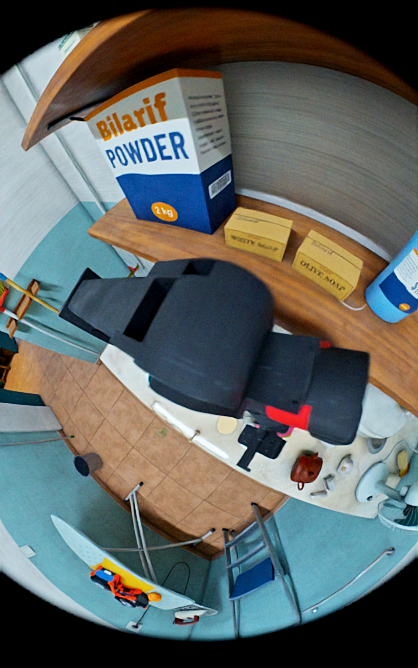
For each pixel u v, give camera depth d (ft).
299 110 0.319
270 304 0.283
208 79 0.222
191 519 3.116
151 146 0.492
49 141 1.005
